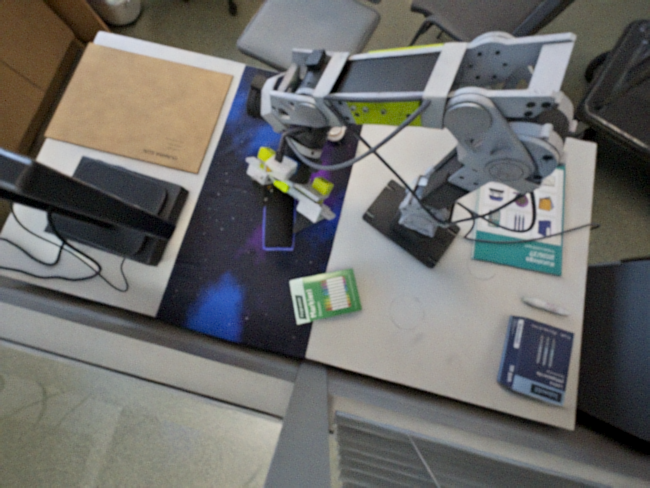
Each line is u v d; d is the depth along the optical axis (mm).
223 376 490
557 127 257
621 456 585
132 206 395
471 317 626
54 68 1476
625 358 645
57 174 283
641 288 649
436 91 245
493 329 622
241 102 725
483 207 662
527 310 630
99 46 751
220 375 490
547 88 213
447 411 584
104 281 638
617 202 1455
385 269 646
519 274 645
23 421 1250
